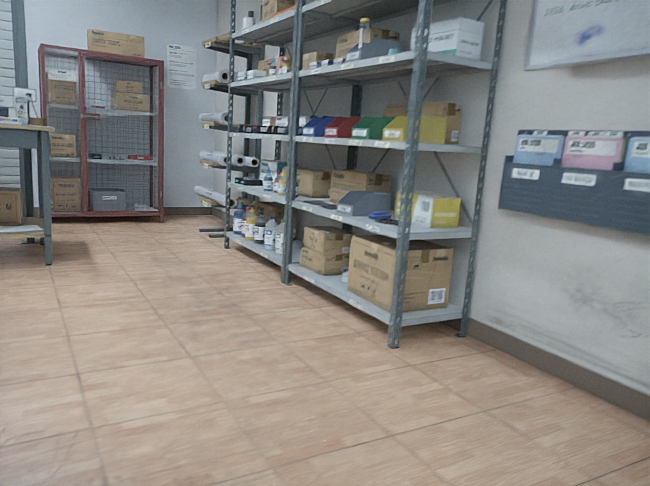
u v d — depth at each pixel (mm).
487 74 2444
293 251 3640
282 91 4206
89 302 2718
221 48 4636
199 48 5524
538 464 1563
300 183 3498
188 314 2631
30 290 2852
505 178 2289
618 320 1955
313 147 3881
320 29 3535
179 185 5685
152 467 1428
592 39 1993
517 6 2293
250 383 1940
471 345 2469
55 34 4886
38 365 1984
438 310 2528
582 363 2085
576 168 2001
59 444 1508
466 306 2538
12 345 2146
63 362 2020
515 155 2298
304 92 3910
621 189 1861
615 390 1968
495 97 2408
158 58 5348
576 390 2074
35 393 1780
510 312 2375
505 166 2287
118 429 1596
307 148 3961
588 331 2058
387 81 3029
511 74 2328
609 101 1957
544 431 1750
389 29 3059
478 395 1970
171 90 5464
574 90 2074
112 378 1914
